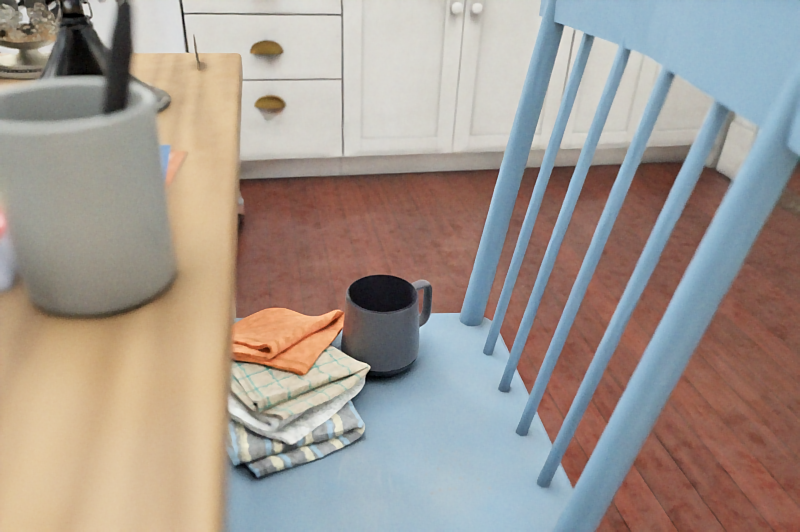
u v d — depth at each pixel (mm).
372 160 2348
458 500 573
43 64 621
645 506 1123
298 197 2167
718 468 1206
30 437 226
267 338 680
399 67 2120
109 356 266
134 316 291
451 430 647
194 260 335
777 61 344
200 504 205
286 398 615
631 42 513
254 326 727
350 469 598
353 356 692
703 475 1190
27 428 230
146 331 281
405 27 2057
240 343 679
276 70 2037
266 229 1957
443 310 1621
